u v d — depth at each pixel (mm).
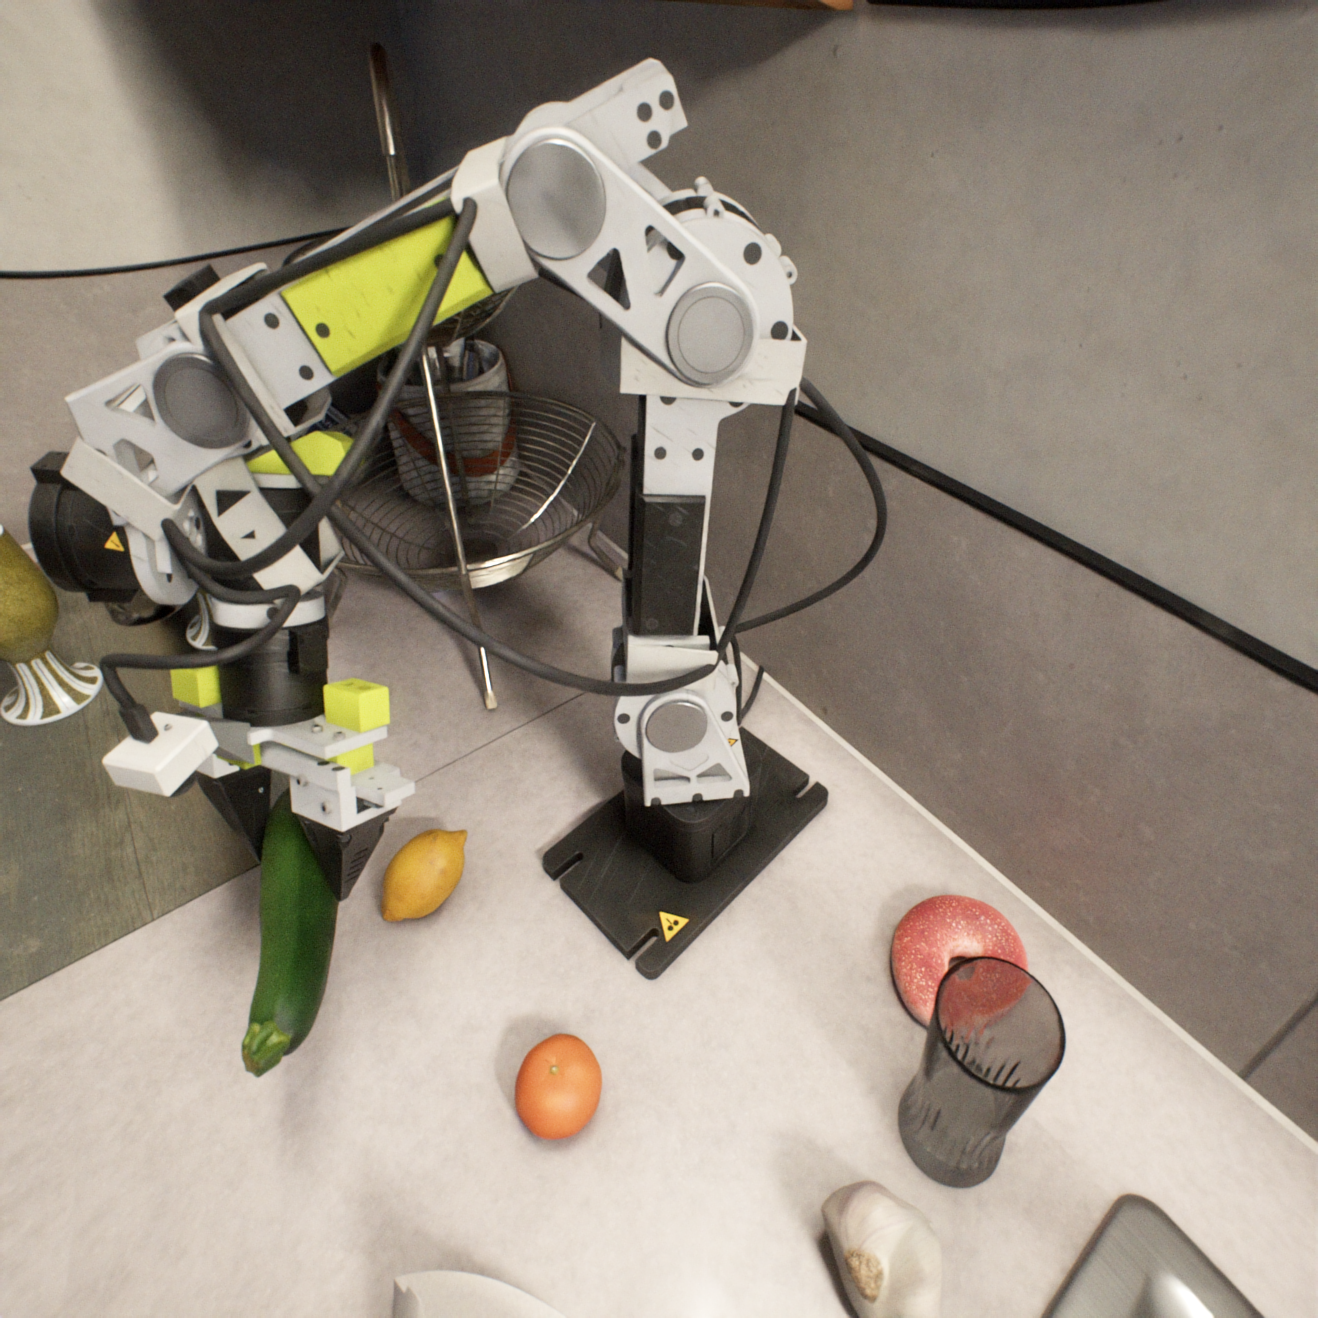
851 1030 515
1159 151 359
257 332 347
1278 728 394
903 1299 372
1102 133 375
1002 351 460
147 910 575
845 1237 393
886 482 552
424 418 919
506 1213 437
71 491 400
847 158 498
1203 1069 493
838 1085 489
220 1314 409
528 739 704
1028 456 470
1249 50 329
